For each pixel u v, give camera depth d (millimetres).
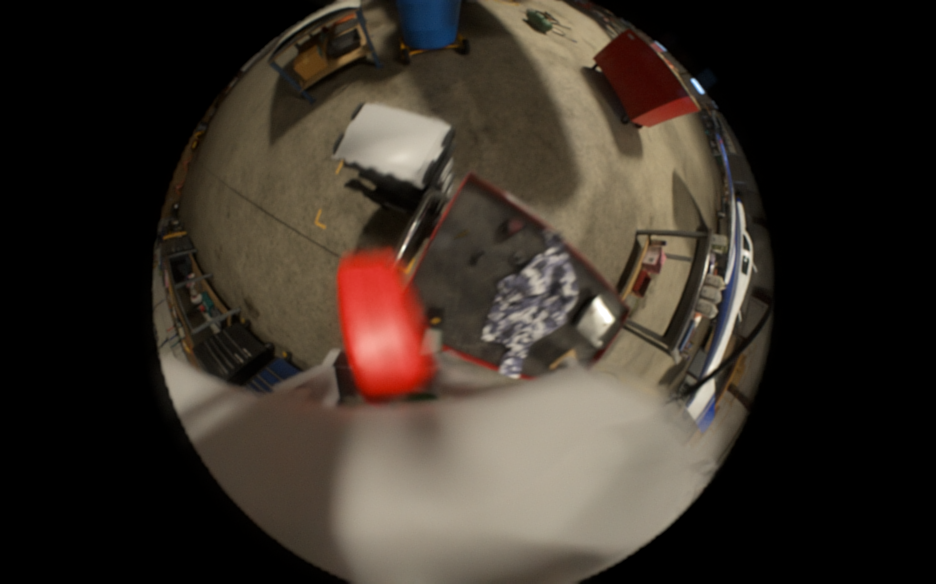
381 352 56
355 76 672
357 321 56
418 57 689
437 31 410
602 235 1314
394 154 416
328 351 1369
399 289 73
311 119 751
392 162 423
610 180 1166
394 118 376
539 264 403
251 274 1046
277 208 944
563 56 675
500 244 409
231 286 1014
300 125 742
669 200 1260
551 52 667
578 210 1232
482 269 422
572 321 497
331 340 1340
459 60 741
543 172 1125
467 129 988
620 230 1317
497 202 381
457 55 714
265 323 1209
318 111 738
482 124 982
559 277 401
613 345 1744
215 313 773
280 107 566
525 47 663
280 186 891
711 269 507
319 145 862
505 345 491
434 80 811
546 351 518
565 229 1270
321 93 663
